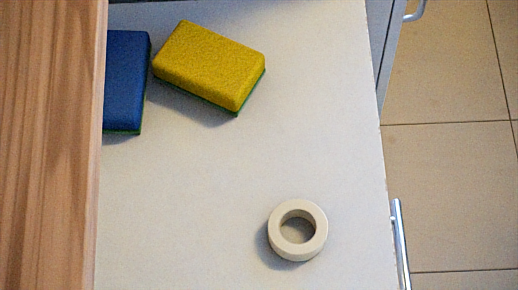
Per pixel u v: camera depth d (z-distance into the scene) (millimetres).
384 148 1811
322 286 789
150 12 934
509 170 1782
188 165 848
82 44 348
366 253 803
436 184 1771
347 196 830
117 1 1011
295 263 799
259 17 929
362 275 793
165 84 886
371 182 836
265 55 906
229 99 844
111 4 940
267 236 812
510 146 1808
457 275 1680
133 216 824
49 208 314
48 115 333
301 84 889
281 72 896
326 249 805
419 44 1930
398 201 919
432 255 1700
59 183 319
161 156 853
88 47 347
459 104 1857
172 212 825
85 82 339
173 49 869
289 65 900
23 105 335
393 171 1786
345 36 916
